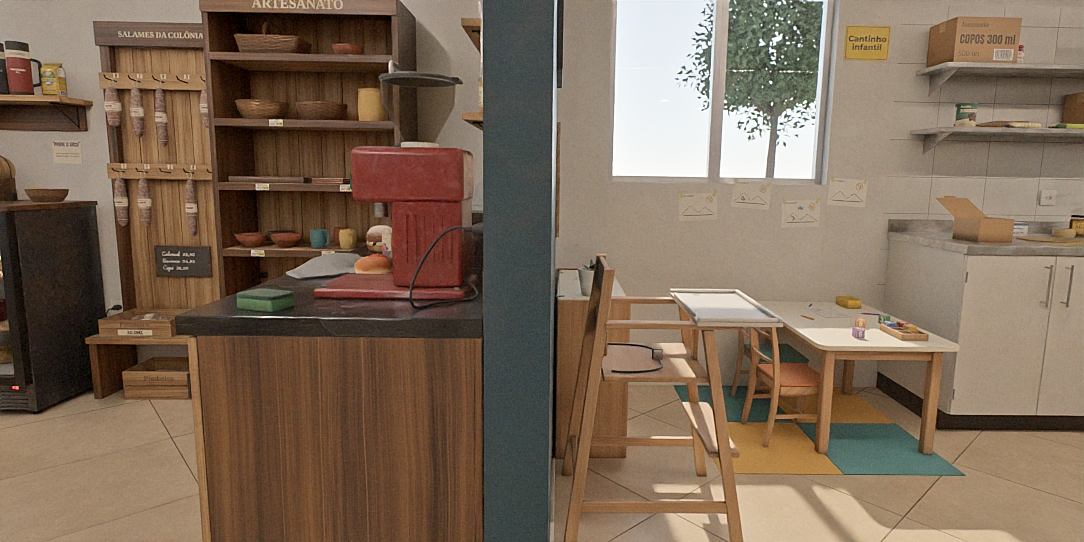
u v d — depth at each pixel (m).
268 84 3.088
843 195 3.244
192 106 3.116
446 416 1.189
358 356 1.169
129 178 3.107
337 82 3.092
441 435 1.194
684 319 2.202
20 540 1.884
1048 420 2.839
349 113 3.115
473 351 1.171
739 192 3.233
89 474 2.295
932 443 2.551
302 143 3.132
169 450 2.500
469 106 3.148
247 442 1.190
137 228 3.200
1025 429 2.843
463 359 1.173
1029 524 2.062
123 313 3.142
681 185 3.224
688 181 3.296
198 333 1.157
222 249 2.855
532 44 0.996
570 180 3.211
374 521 1.218
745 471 2.390
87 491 2.174
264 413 1.182
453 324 1.163
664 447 2.601
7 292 2.680
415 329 1.163
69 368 2.987
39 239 2.804
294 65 2.906
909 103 3.182
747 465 2.440
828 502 2.181
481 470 1.206
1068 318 2.696
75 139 3.141
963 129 2.936
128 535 1.919
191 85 3.046
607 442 2.316
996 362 2.720
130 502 2.107
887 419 2.931
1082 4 3.124
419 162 1.302
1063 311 2.691
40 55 3.079
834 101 3.174
